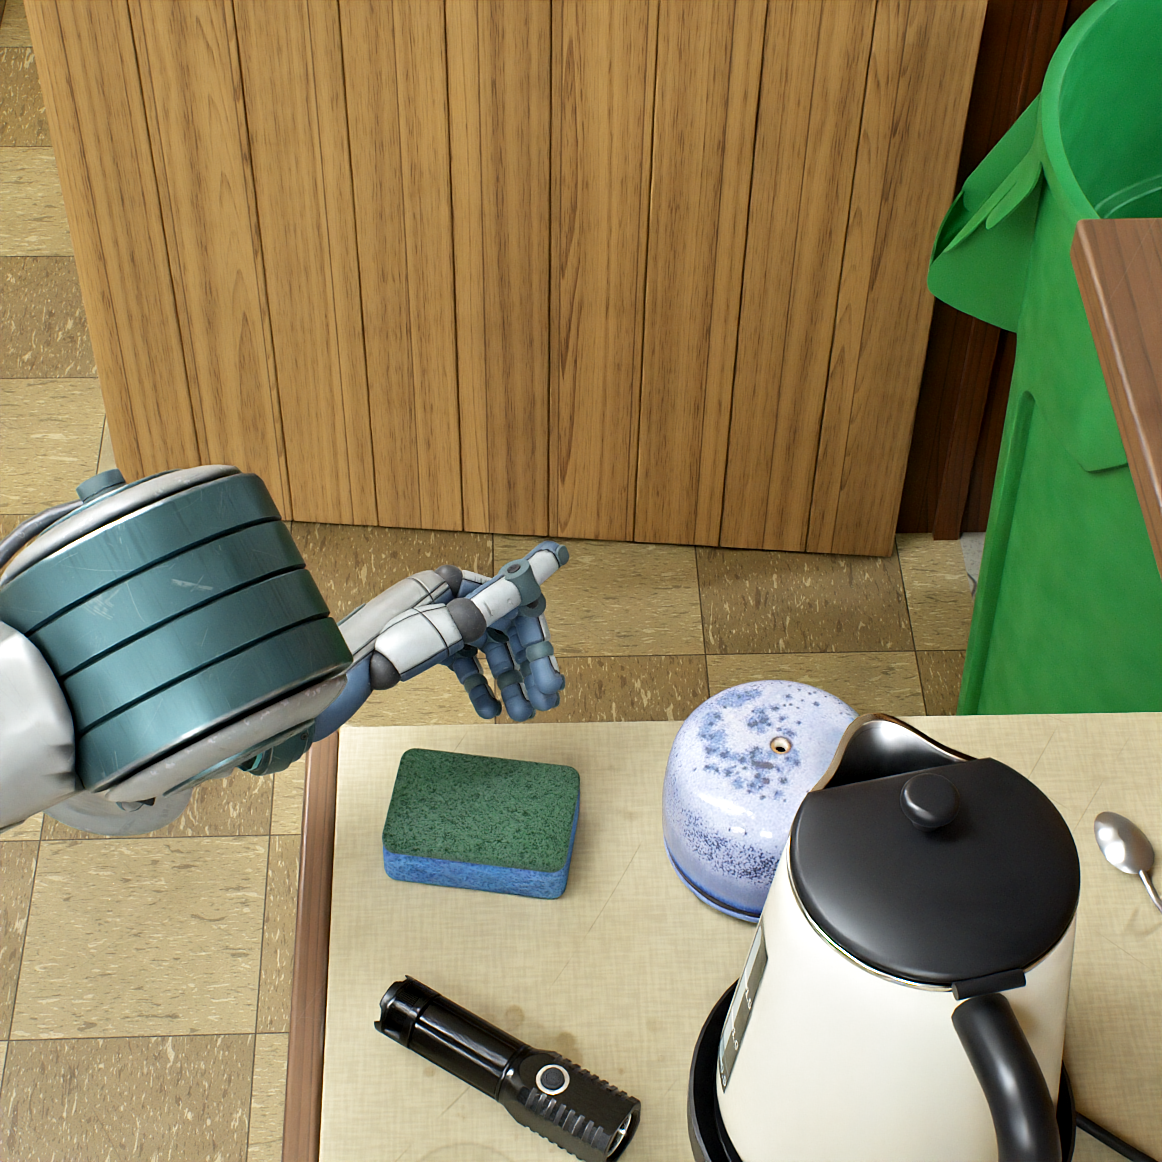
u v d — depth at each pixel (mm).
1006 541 2122
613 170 2177
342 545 2562
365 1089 1090
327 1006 1121
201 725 677
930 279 1992
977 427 2448
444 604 1094
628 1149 1071
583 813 1203
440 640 1084
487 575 2534
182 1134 2065
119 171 2220
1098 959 1146
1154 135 2107
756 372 2357
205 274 2310
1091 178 2082
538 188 2199
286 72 2119
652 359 2353
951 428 2465
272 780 2337
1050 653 2077
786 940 932
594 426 2430
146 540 680
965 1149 963
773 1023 963
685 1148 1072
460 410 2427
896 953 888
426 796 1169
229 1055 2120
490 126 2149
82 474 2632
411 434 2458
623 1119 1046
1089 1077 1101
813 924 906
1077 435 1869
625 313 2309
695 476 2476
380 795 1209
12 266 2880
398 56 2098
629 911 1161
